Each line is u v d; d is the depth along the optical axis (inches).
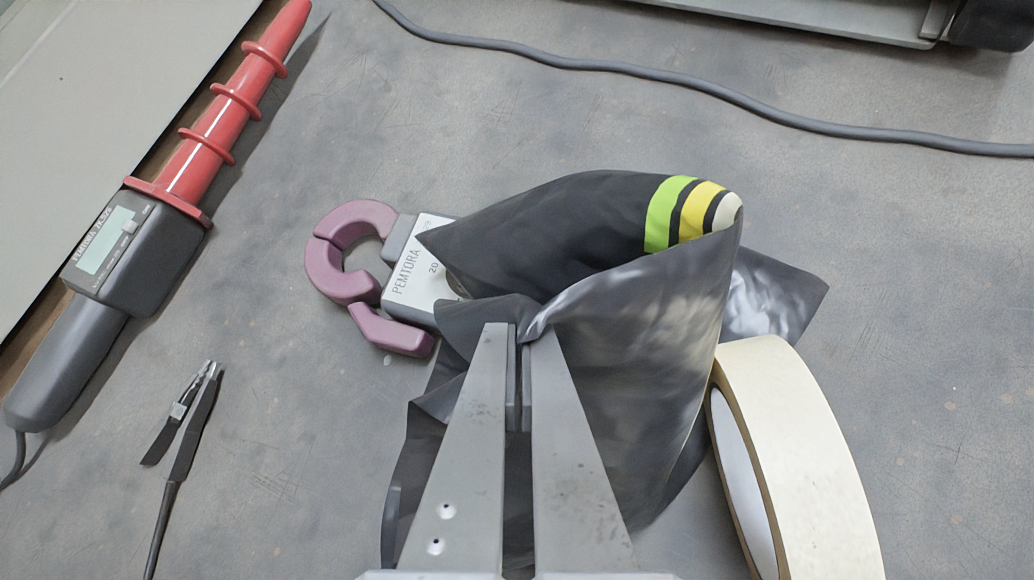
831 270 11.58
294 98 17.27
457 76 16.06
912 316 10.90
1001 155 11.56
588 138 14.21
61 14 14.03
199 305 15.04
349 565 11.55
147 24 15.78
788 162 12.71
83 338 13.81
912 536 9.58
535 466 3.71
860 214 11.89
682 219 7.17
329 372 13.37
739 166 12.95
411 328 12.22
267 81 16.31
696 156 13.31
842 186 12.21
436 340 13.04
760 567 8.84
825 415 6.75
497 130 14.98
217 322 14.69
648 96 14.28
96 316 13.96
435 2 17.46
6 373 15.91
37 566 13.19
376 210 13.59
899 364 10.63
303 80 17.49
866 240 11.65
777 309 10.94
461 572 2.91
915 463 9.97
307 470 12.55
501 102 15.31
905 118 12.47
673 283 5.75
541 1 16.42
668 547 10.35
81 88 14.93
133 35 15.57
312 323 14.00
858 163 12.32
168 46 16.47
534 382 4.60
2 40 14.18
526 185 14.10
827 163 12.49
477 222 9.96
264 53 15.93
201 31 17.15
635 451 7.79
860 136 12.38
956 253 11.15
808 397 6.95
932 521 9.59
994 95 12.20
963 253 11.12
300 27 16.83
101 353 14.27
